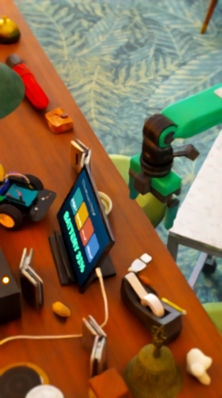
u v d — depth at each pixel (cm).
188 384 155.6
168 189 151.8
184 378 156.5
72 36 400.9
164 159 149.7
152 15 416.9
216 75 380.3
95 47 394.6
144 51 393.2
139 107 361.1
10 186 187.4
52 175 197.4
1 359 158.5
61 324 164.9
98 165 200.5
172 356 151.7
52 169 199.0
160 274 175.3
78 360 158.7
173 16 416.7
